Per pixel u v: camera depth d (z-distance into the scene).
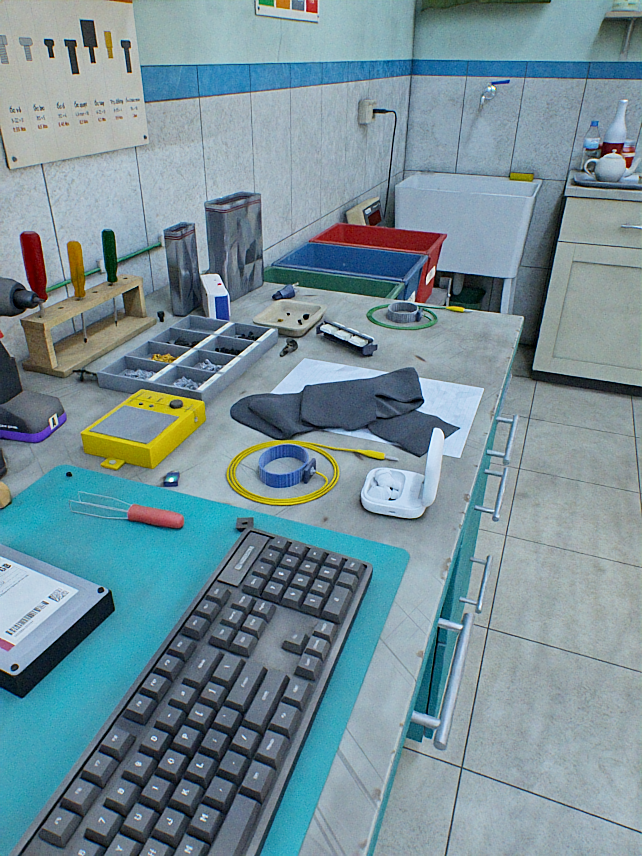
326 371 1.028
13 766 0.457
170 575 0.621
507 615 1.716
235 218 1.247
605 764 1.365
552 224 3.020
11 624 0.533
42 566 0.594
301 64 1.838
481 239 2.726
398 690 0.516
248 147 1.636
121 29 1.129
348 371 1.029
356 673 0.527
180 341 1.096
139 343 1.115
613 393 2.859
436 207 2.722
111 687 0.512
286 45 1.730
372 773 0.457
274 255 1.906
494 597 1.774
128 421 0.818
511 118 2.878
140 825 0.400
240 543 0.631
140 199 1.267
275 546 0.621
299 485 0.757
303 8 1.776
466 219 2.705
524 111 2.849
